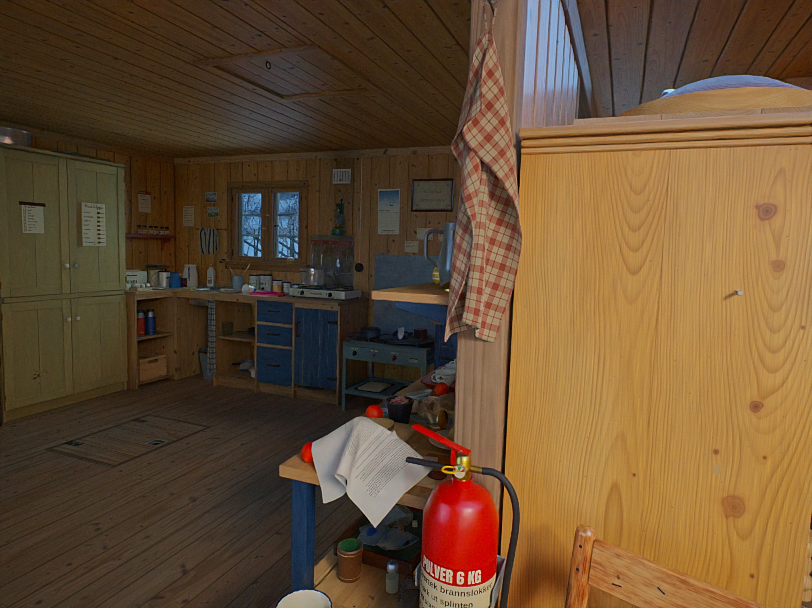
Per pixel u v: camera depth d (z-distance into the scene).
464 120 0.989
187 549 2.262
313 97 3.017
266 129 3.967
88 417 3.885
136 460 3.156
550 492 1.071
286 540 2.355
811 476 0.897
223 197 5.308
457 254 1.043
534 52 1.171
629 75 2.516
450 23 2.005
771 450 0.917
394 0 1.833
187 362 5.128
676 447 0.975
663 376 0.974
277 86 2.879
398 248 4.612
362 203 4.714
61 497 2.678
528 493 1.089
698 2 1.793
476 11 1.035
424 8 1.886
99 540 2.308
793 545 0.915
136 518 2.500
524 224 1.051
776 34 2.007
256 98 3.127
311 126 3.825
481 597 0.979
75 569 2.100
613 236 0.989
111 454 3.232
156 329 4.929
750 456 0.930
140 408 4.132
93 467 3.040
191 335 5.153
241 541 2.336
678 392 0.967
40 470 2.979
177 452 3.296
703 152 0.922
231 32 2.158
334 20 2.012
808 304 0.881
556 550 1.076
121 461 3.135
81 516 2.501
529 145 1.020
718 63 2.326
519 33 1.010
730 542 0.952
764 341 0.909
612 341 1.004
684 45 2.143
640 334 0.984
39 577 2.044
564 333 1.037
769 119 0.855
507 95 1.025
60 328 4.032
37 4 1.956
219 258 5.387
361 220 4.731
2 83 2.991
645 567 0.850
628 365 0.996
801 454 0.900
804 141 0.860
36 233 3.821
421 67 2.500
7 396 3.705
